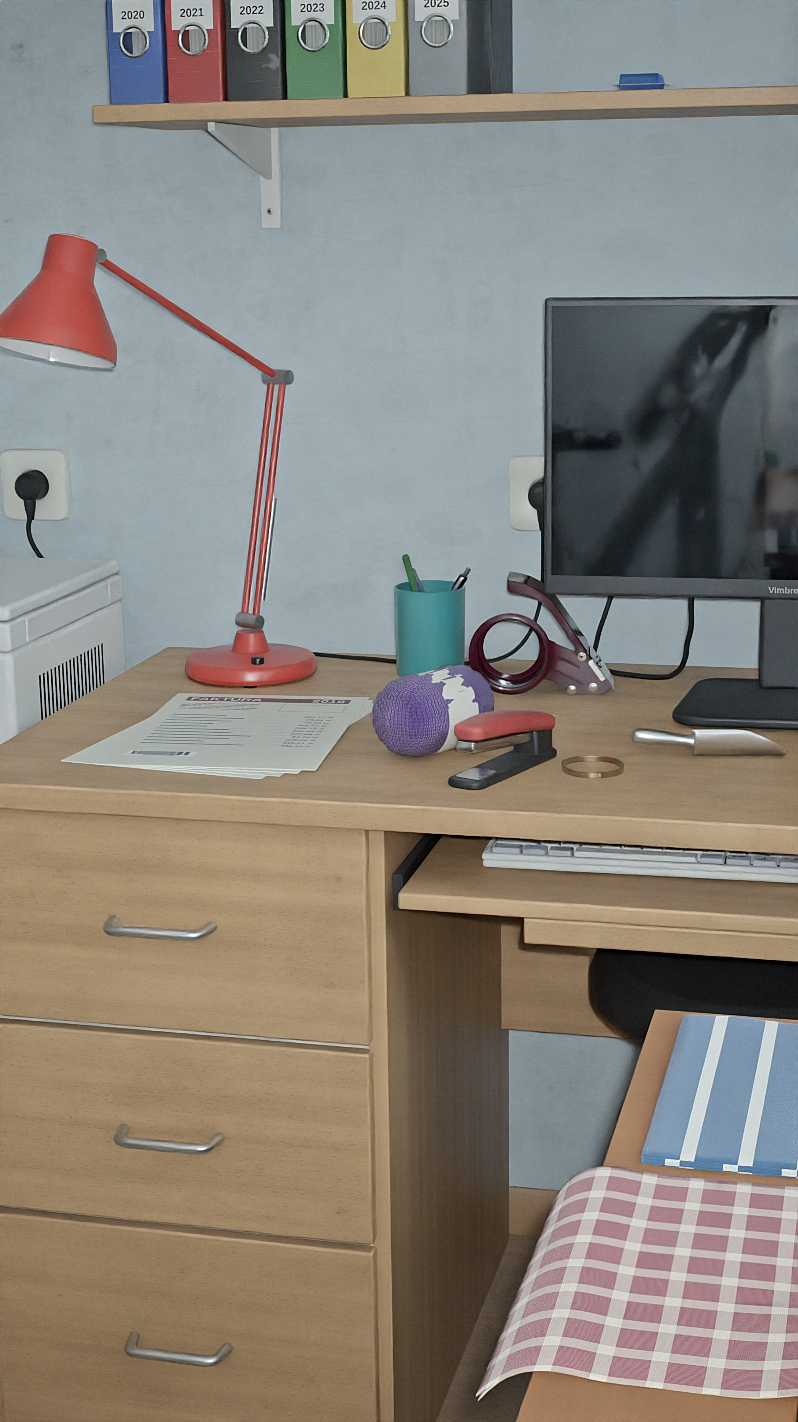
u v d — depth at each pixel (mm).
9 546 2559
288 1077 1919
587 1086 2540
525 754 1950
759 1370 884
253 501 2469
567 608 2408
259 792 1865
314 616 2484
